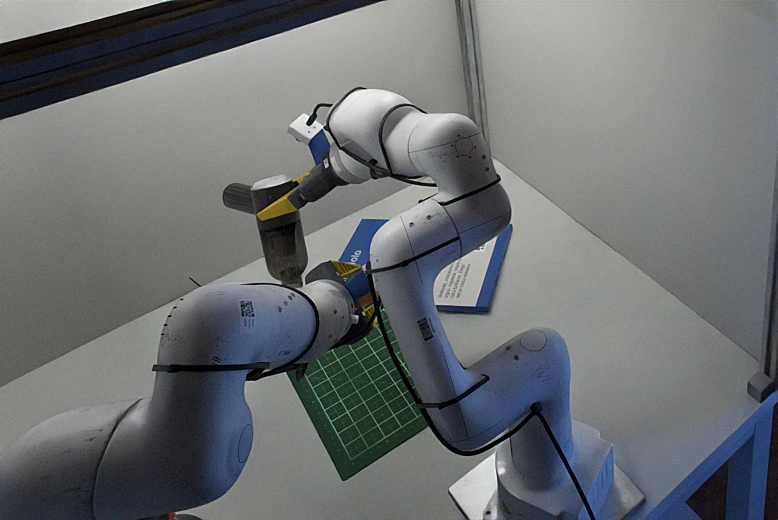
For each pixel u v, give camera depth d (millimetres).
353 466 1130
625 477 1095
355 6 532
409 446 1156
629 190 1402
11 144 1181
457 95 1702
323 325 884
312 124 1167
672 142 1263
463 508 1063
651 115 1283
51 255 1267
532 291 1416
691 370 1261
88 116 1233
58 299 1297
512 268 1468
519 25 1512
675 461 1126
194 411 644
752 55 1069
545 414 961
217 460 640
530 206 1624
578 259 1484
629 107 1322
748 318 1259
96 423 652
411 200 1652
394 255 871
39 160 1211
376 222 1572
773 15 1018
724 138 1165
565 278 1442
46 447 642
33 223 1235
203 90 1336
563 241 1529
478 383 889
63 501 628
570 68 1423
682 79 1195
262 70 1393
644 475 1109
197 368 654
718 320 1321
